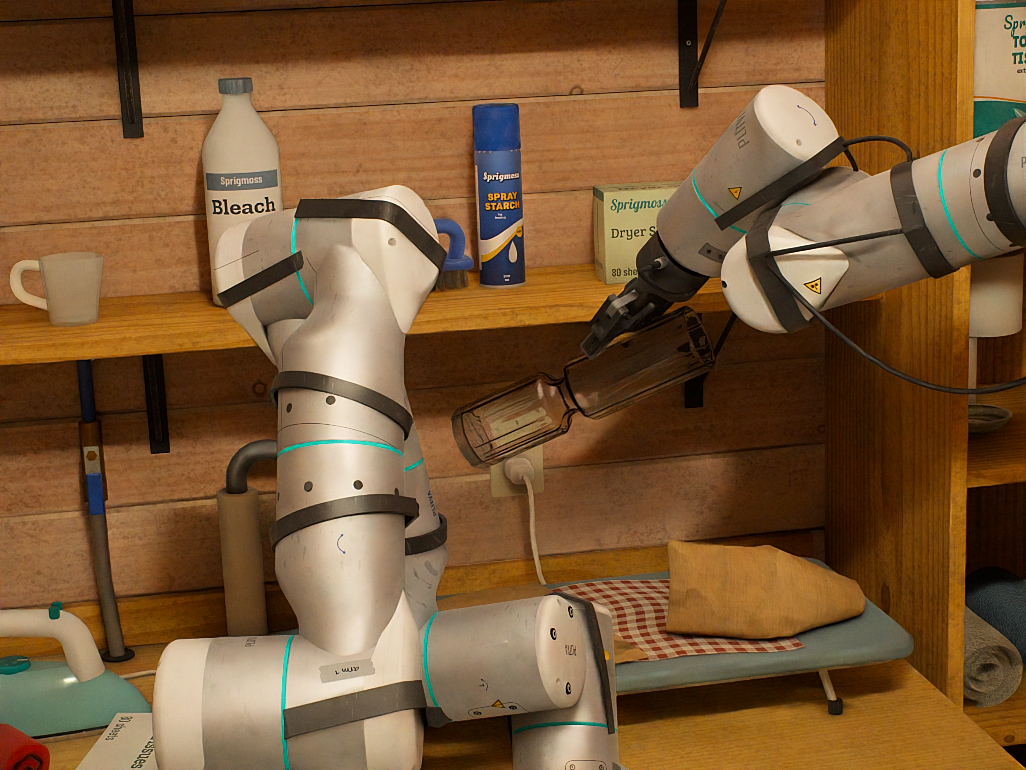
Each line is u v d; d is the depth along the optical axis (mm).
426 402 2339
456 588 2382
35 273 2212
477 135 2148
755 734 1983
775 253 1667
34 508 2272
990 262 2257
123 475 2285
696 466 2429
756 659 1971
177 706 1390
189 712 1388
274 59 2211
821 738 1966
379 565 1441
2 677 2031
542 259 2328
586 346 1997
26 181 2187
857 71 2234
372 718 1384
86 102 2180
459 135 2274
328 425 1464
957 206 1579
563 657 1609
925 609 2160
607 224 2161
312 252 1545
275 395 1544
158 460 2289
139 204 2218
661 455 2417
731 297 1722
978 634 2210
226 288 1585
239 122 2083
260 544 2275
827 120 1811
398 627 1430
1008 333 2285
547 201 2313
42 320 2093
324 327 1494
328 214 1547
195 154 2218
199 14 2188
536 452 2375
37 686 2032
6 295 2211
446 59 2251
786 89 1808
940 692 2076
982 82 2146
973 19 1948
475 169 2166
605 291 2135
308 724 1380
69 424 2258
